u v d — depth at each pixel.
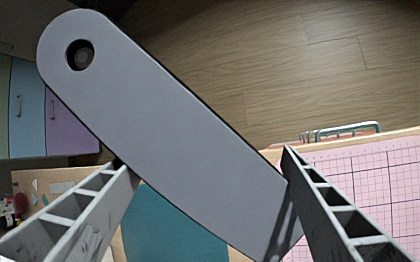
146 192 0.341
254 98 1.028
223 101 1.089
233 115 1.066
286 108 0.966
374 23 0.802
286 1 0.972
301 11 0.942
